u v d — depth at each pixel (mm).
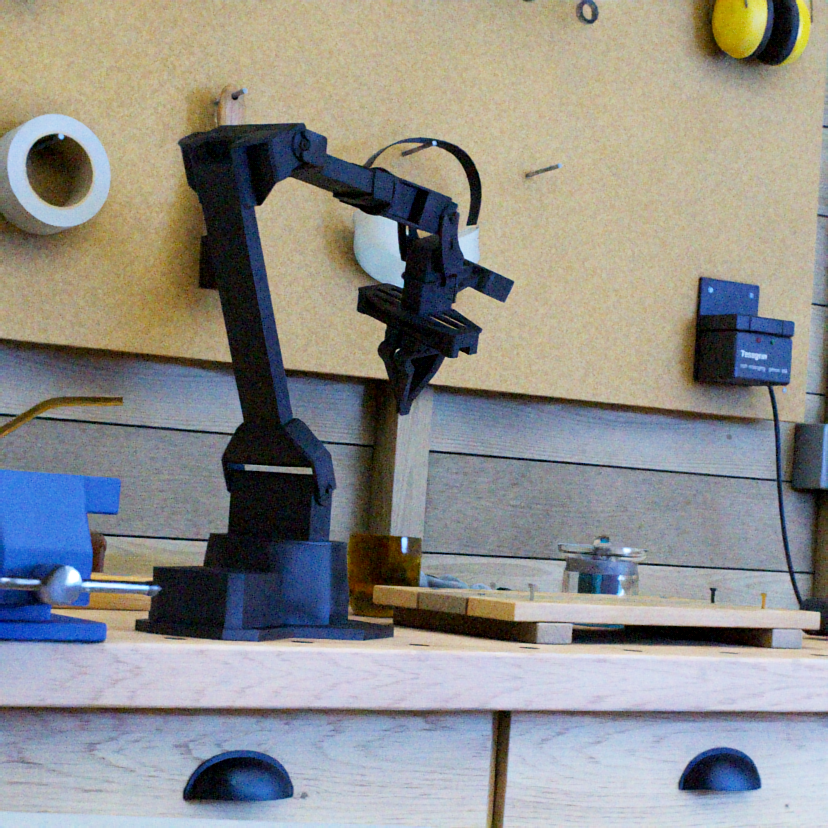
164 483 2520
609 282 2792
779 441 2911
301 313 2541
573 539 2849
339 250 2569
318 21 2551
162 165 2440
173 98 2447
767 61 2883
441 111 2647
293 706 1828
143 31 2426
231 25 2487
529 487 2809
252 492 2045
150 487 2510
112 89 2406
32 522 1649
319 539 2025
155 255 2437
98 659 1728
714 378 2839
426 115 2635
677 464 2945
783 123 2956
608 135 2790
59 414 2447
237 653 1797
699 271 2875
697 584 2967
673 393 2853
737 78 2909
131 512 2497
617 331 2800
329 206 2561
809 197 2983
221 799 1829
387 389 2661
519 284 2714
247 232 1953
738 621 2268
